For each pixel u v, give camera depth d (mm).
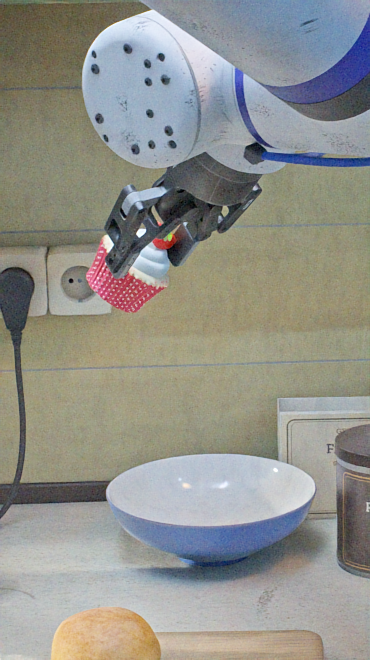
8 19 1553
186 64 961
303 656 1279
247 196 1296
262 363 1669
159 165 1000
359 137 939
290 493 1578
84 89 1008
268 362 1670
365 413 1604
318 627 1371
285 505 1571
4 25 1554
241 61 844
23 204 1599
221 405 1674
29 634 1351
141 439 1673
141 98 982
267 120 977
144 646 1221
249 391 1675
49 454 1664
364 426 1527
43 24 1559
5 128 1578
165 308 1642
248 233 1634
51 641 1338
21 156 1587
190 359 1658
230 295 1648
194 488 1611
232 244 1635
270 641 1307
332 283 1658
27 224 1604
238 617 1391
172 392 1665
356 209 1642
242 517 1584
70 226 1610
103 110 1004
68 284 1594
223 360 1663
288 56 837
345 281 1659
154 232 1250
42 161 1591
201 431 1678
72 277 1592
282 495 1585
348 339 1674
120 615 1233
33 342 1634
